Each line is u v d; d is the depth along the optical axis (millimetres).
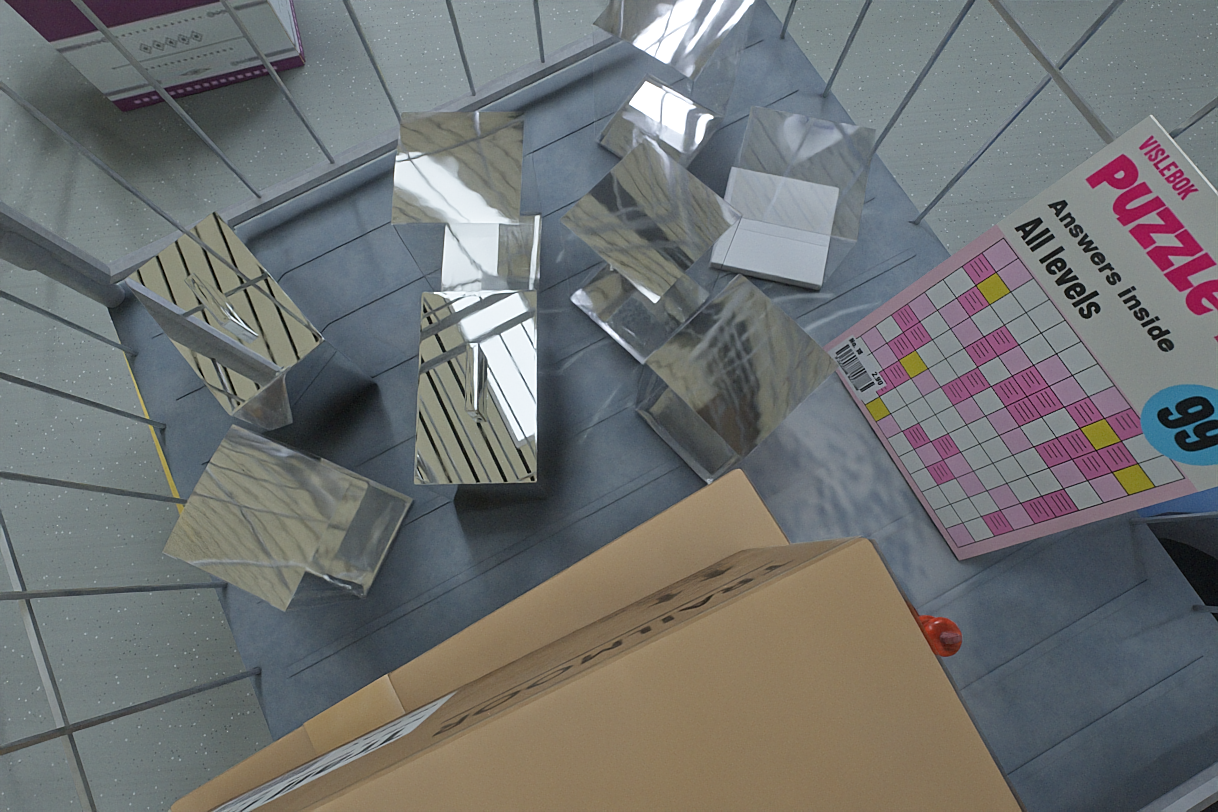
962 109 876
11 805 722
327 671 577
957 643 480
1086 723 550
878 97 884
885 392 587
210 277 526
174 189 885
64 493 798
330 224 673
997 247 486
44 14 757
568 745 191
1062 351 473
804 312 636
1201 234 399
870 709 191
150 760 728
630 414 620
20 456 809
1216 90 871
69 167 898
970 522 560
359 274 660
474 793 189
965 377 530
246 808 270
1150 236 418
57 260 580
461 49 598
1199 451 430
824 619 197
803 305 637
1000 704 555
